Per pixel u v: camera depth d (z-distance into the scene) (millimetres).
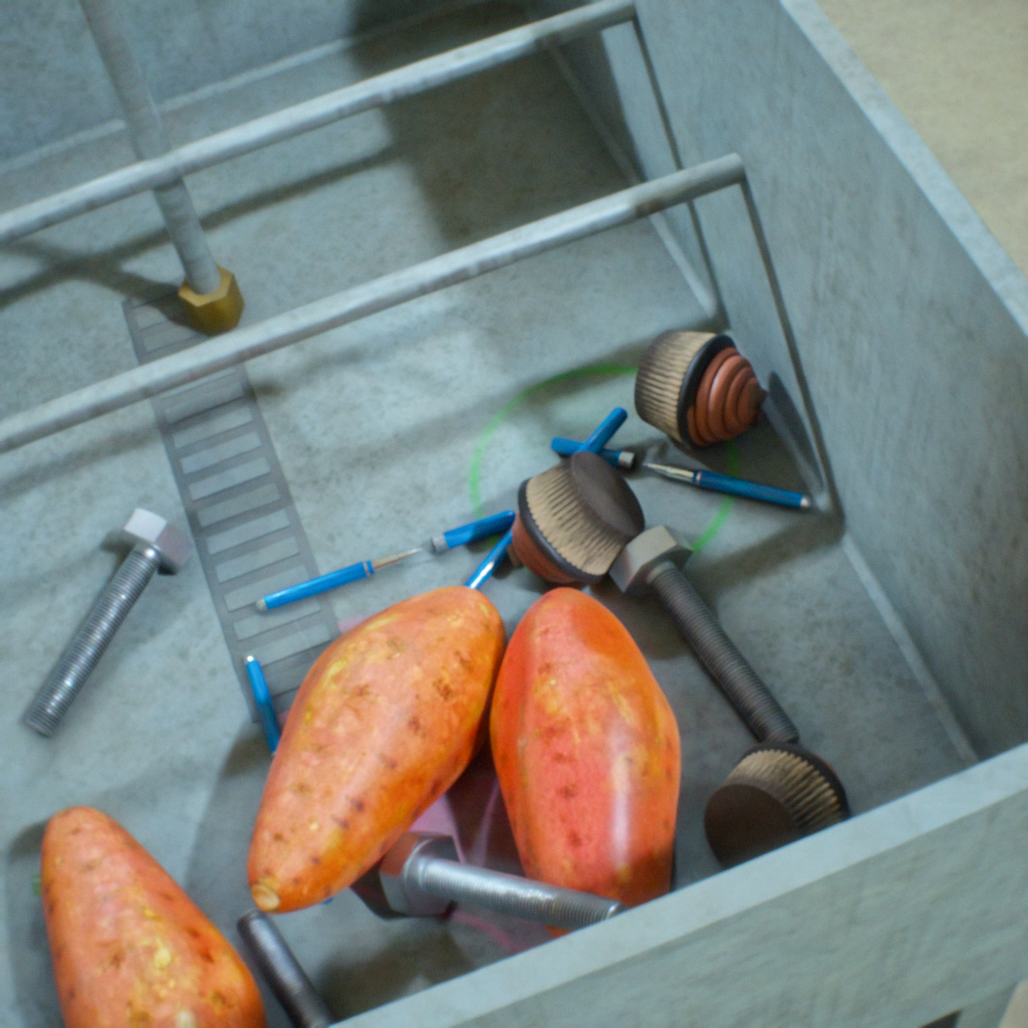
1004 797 543
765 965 597
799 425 949
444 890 811
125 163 1161
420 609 866
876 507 873
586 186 1094
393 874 815
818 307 856
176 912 790
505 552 940
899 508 841
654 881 787
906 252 726
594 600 853
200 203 1130
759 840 795
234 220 1117
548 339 1029
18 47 1110
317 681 835
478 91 1155
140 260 1109
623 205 883
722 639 880
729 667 873
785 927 568
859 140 732
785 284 892
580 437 988
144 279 1099
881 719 868
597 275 1052
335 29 1190
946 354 723
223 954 784
